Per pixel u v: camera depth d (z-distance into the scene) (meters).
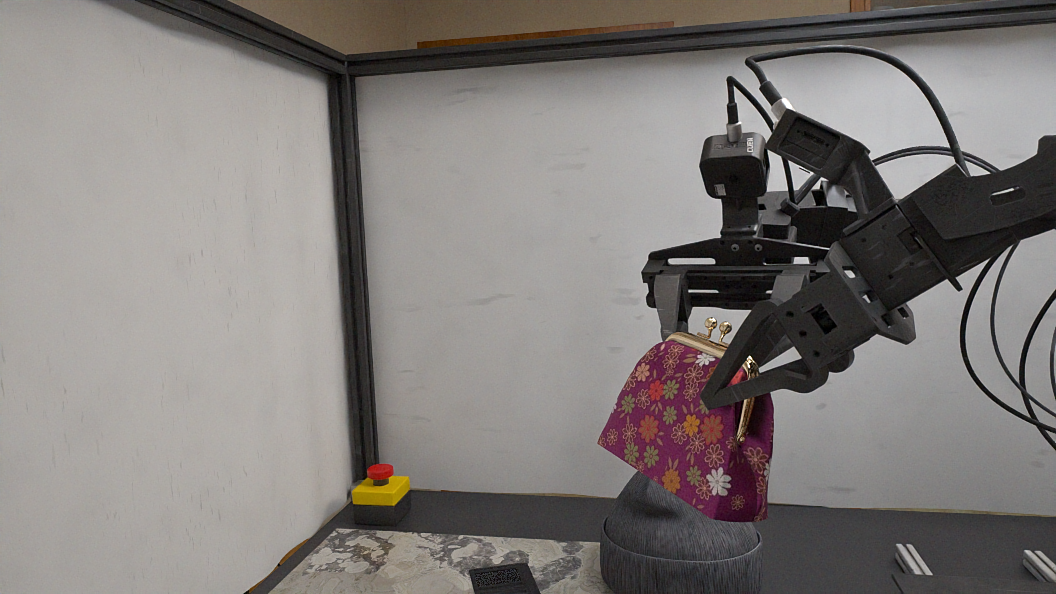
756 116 1.063
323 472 1.124
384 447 1.249
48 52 0.638
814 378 0.374
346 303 1.186
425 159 1.169
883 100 1.025
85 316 0.672
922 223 0.378
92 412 0.679
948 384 1.062
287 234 1.020
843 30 0.993
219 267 0.873
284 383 1.014
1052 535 0.988
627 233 1.117
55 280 0.644
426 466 1.234
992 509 1.070
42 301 0.630
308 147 1.087
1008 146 1.007
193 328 0.830
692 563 0.806
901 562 0.915
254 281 0.941
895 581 0.838
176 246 0.802
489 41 2.969
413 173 1.177
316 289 1.107
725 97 1.066
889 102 1.024
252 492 0.928
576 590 0.887
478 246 1.165
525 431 1.189
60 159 0.649
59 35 0.648
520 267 1.155
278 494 0.996
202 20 0.818
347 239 1.173
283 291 1.012
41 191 0.631
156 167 0.771
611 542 0.876
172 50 0.799
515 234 1.150
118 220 0.713
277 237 0.999
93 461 0.680
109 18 0.705
